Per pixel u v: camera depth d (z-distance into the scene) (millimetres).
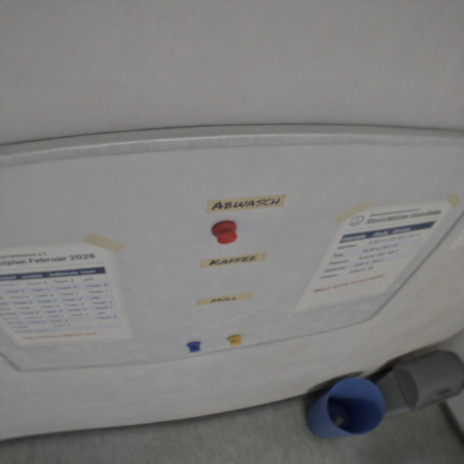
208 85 284
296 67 286
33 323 495
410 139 356
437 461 1523
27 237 351
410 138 355
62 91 255
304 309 661
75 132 288
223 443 1533
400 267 624
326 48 275
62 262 395
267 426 1612
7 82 234
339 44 273
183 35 244
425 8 256
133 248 405
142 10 221
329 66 290
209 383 1038
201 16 234
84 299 468
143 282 466
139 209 358
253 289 548
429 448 1559
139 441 1493
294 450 1528
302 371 1199
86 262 405
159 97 283
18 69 229
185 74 271
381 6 249
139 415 1314
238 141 313
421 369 1402
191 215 383
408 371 1395
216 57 265
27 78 237
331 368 1300
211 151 321
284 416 1656
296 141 327
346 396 1646
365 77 306
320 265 535
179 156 317
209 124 316
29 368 649
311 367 1181
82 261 401
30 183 298
